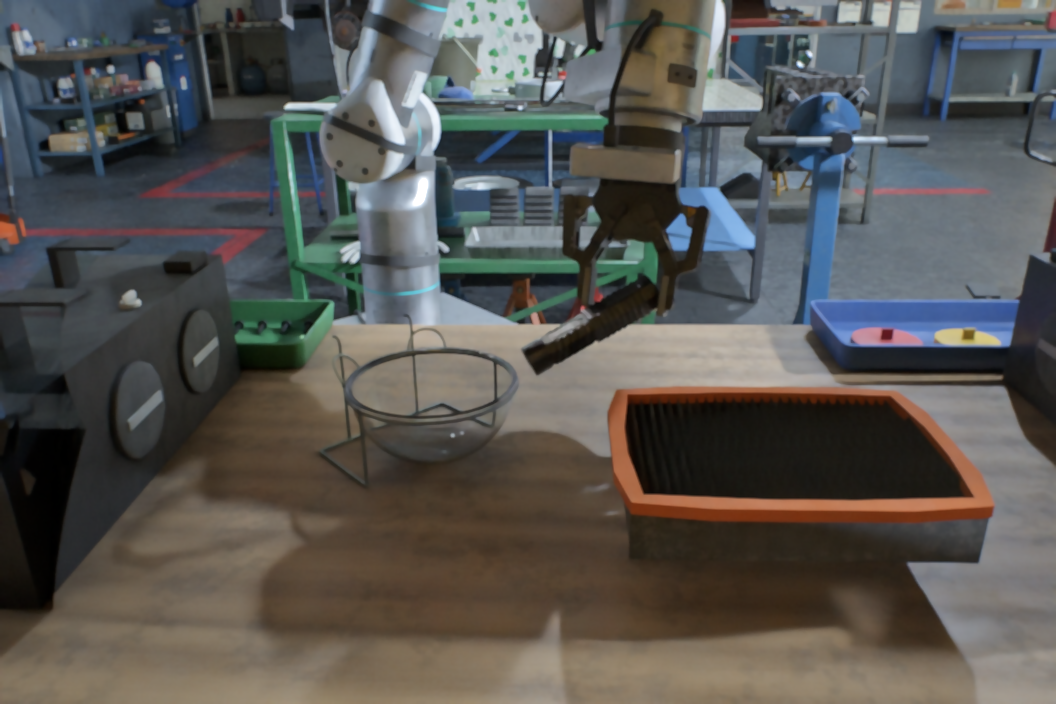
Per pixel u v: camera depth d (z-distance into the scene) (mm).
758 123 2573
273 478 744
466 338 1048
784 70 2409
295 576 616
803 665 528
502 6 4344
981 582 600
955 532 539
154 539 662
